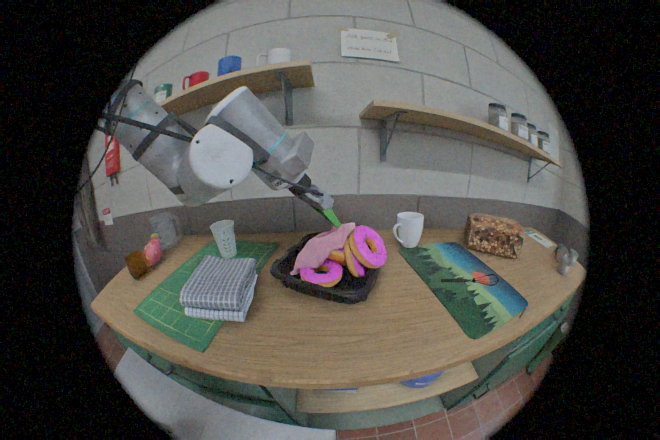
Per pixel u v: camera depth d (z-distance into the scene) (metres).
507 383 0.604
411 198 0.725
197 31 0.349
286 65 0.363
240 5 0.318
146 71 0.375
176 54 0.388
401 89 0.549
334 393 0.511
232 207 0.721
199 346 0.274
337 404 0.472
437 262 0.530
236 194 0.700
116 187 0.621
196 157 0.196
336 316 0.373
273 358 0.280
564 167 0.595
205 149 0.203
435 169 0.676
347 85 0.547
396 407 0.665
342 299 0.396
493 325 0.288
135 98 0.144
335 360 0.280
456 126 0.508
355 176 0.688
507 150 0.619
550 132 0.514
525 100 0.475
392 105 0.399
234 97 0.224
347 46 0.472
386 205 0.736
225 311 0.332
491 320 0.302
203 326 0.320
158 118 0.198
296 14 0.392
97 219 0.681
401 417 0.606
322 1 0.358
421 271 0.495
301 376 0.252
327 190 0.707
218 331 0.320
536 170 0.644
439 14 0.339
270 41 0.450
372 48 0.474
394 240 0.678
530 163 0.627
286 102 0.514
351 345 0.307
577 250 0.525
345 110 0.587
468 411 0.566
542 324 0.336
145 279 0.437
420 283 0.453
